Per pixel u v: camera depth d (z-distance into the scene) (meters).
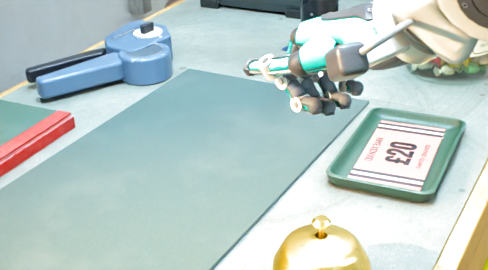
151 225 0.683
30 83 1.016
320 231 0.571
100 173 0.775
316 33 0.395
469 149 0.787
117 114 0.902
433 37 0.335
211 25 1.195
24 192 0.748
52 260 0.643
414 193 0.690
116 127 0.870
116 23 3.196
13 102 0.916
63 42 2.923
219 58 1.062
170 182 0.750
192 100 0.927
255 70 0.427
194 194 0.727
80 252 0.651
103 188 0.747
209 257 0.635
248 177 0.751
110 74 0.978
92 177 0.768
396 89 0.934
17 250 0.659
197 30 1.176
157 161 0.791
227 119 0.873
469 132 0.821
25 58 2.757
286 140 0.818
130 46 1.011
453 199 0.702
